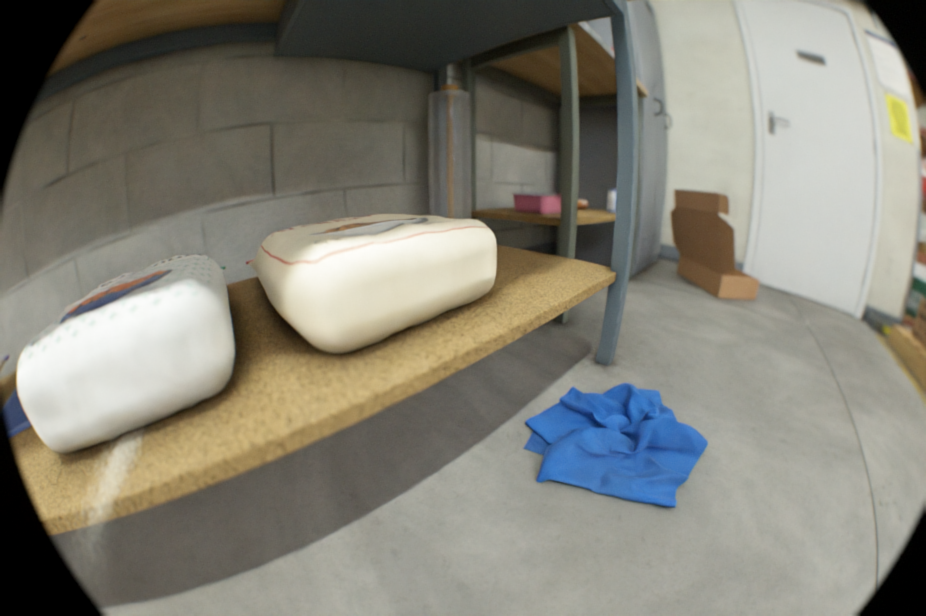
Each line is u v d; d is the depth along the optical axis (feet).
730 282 3.378
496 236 4.063
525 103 3.755
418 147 2.836
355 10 1.048
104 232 0.901
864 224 2.062
